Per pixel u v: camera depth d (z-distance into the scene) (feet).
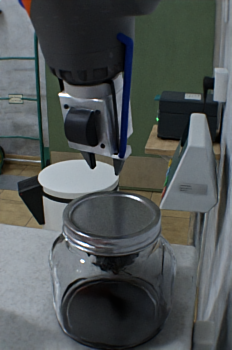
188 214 8.091
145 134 8.427
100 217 1.524
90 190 4.706
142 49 7.687
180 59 7.651
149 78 7.913
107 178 4.959
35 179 5.026
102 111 1.468
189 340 1.613
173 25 7.388
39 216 5.035
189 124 3.244
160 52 7.656
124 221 1.499
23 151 10.178
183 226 7.681
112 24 1.239
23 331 1.632
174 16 7.310
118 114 1.558
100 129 1.526
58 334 1.626
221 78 3.642
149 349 1.553
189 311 1.763
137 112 8.253
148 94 8.056
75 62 1.310
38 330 1.642
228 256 2.431
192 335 1.711
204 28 7.313
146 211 1.566
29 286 1.907
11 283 1.922
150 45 7.628
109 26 1.239
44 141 9.944
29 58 8.381
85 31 1.229
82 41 1.255
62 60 1.319
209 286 3.691
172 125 4.167
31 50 9.016
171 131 4.196
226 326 2.050
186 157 2.781
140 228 1.455
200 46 7.476
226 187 3.067
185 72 7.744
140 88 8.030
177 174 2.849
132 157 8.689
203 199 2.889
